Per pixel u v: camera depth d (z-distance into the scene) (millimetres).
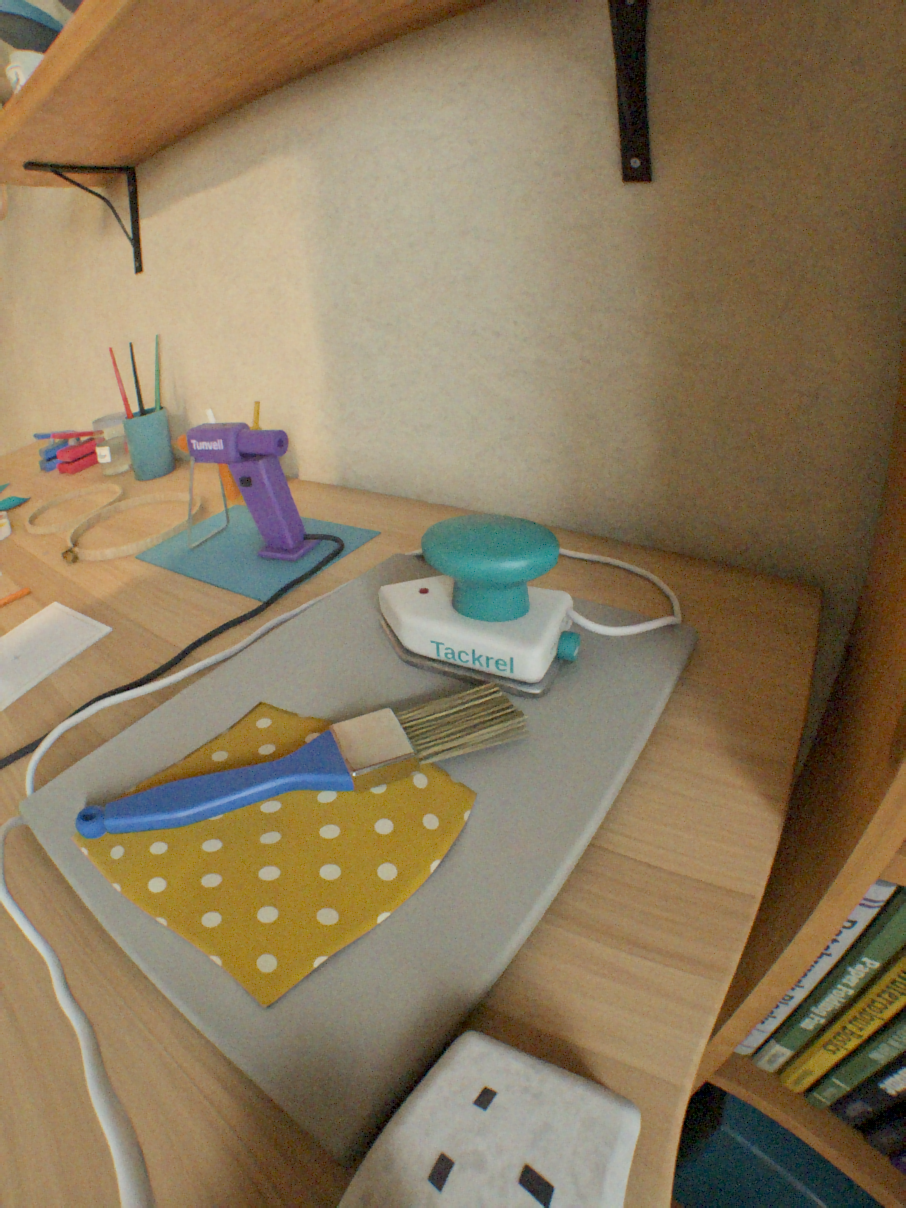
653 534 491
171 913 197
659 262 389
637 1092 140
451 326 512
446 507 594
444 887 215
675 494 465
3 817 246
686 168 341
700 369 410
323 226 535
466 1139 114
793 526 417
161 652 392
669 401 435
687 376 419
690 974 178
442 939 194
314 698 324
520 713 284
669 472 460
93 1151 132
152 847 225
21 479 896
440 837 235
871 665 275
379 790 261
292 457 701
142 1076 146
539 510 545
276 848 231
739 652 357
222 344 690
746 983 273
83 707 330
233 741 293
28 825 232
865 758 222
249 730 300
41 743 274
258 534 559
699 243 365
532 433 515
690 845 235
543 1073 130
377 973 181
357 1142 125
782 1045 300
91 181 657
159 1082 145
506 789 260
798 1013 282
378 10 347
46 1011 163
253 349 663
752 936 343
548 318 460
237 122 525
